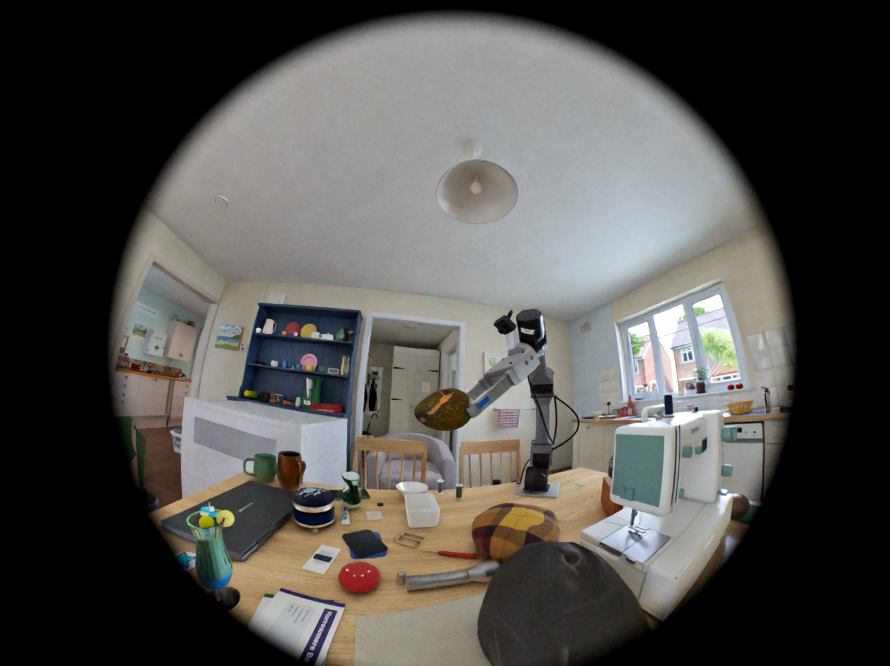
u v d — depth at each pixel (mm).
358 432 2105
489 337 2779
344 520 412
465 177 787
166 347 2119
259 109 466
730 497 197
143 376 1456
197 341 3003
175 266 1095
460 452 1136
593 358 2675
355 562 253
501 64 436
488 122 720
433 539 395
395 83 521
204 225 1043
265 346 1970
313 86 456
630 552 187
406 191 1190
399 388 4190
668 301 1631
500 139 809
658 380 1786
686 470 284
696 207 810
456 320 2708
